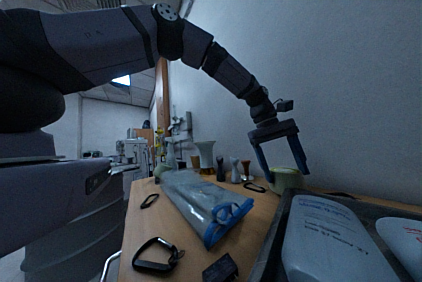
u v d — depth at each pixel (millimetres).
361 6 218
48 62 118
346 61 239
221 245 144
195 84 855
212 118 683
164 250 144
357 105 230
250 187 330
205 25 713
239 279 105
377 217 147
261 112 269
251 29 436
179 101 1165
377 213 147
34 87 118
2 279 758
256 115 284
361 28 220
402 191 190
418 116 177
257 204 234
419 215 124
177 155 1272
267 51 387
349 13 232
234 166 391
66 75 139
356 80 229
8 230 72
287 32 332
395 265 98
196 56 223
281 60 351
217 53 219
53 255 636
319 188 275
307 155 306
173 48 202
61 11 1010
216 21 617
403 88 186
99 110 2705
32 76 119
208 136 726
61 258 648
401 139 190
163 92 1461
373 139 215
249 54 449
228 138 572
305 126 307
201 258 129
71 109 2252
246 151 481
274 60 369
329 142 268
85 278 708
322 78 274
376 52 207
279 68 357
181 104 1119
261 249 105
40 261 615
